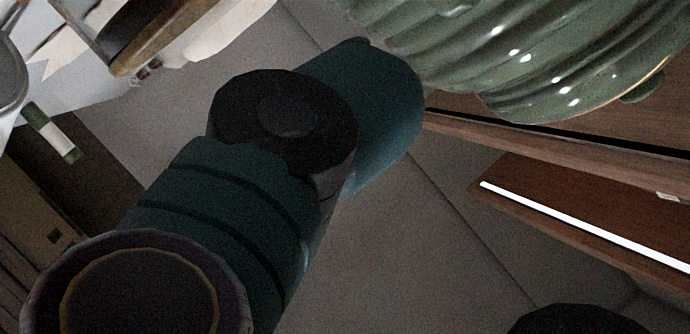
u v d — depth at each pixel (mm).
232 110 152
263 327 132
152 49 382
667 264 1405
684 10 269
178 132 2637
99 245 121
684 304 2665
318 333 2821
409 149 2774
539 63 274
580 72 277
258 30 2643
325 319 2819
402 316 2872
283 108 156
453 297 2900
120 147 2609
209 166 141
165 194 136
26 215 4496
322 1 2650
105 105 2582
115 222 5426
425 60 291
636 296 3012
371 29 299
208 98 2641
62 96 1268
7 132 373
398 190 2807
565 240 1805
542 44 264
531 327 89
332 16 2663
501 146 1651
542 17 255
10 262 4003
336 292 2813
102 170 5365
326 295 2808
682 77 1240
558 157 1364
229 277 123
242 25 1595
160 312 112
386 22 284
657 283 1429
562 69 279
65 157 1048
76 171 5334
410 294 2867
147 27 339
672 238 1473
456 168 2816
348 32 2680
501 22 259
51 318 111
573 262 2950
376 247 2819
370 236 2810
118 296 112
